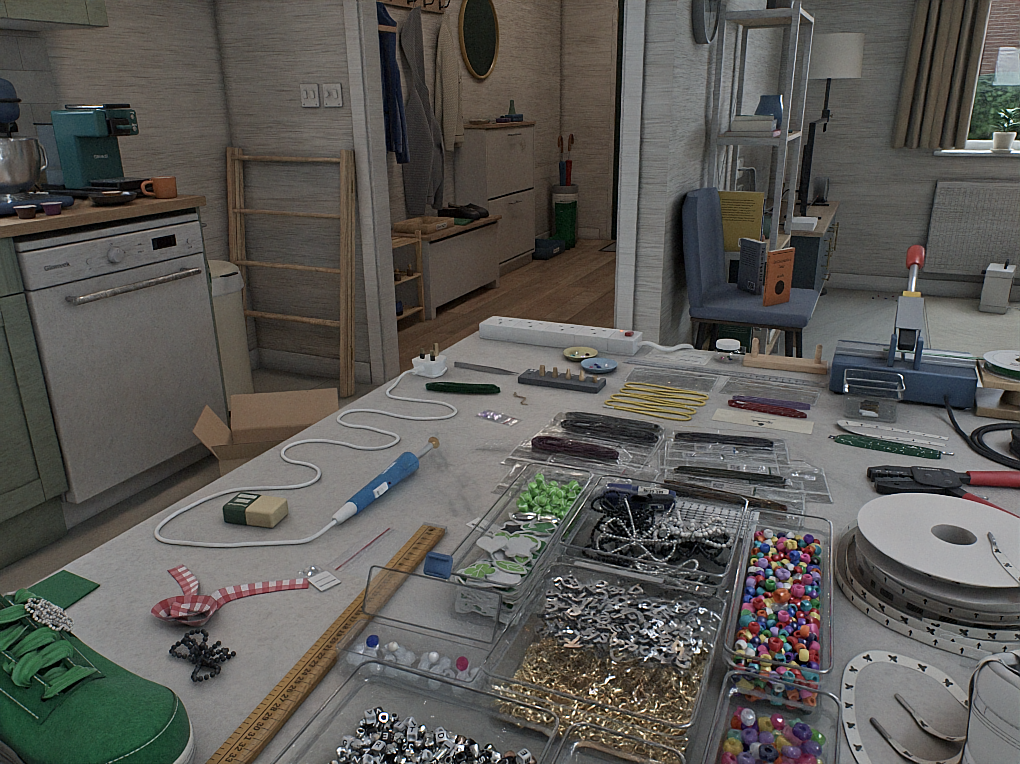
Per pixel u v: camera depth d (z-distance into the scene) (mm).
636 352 1408
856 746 555
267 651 658
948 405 1100
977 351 3826
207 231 3362
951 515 739
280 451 1030
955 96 4431
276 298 3591
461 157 5160
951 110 4458
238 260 3468
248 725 572
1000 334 4087
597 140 6692
